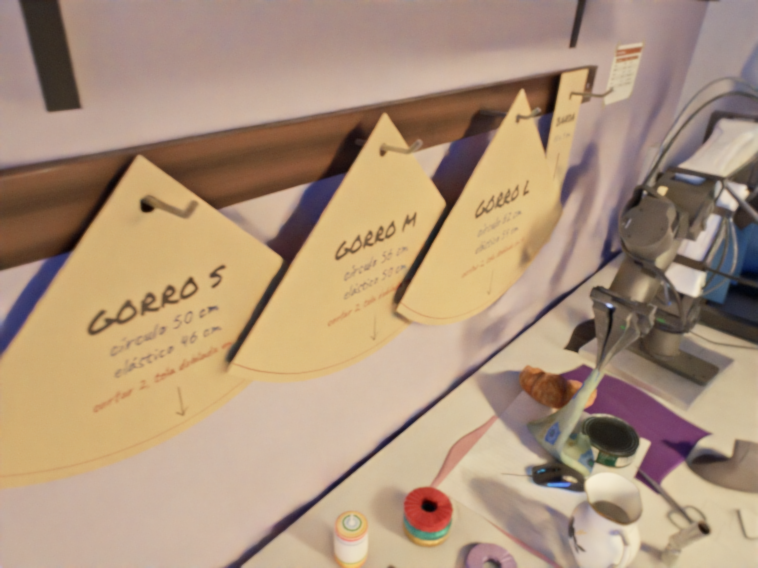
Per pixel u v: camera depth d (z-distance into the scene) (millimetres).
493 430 890
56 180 360
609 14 958
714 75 1415
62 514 475
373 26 549
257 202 515
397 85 606
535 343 1112
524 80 779
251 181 479
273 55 473
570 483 783
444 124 669
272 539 736
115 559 539
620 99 1142
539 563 691
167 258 423
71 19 351
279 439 670
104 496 502
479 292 786
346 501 757
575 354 1086
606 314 747
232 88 454
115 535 528
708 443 890
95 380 413
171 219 413
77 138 378
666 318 988
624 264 774
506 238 791
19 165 358
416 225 635
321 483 781
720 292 1204
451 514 700
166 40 400
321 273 537
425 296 672
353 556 659
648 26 1119
